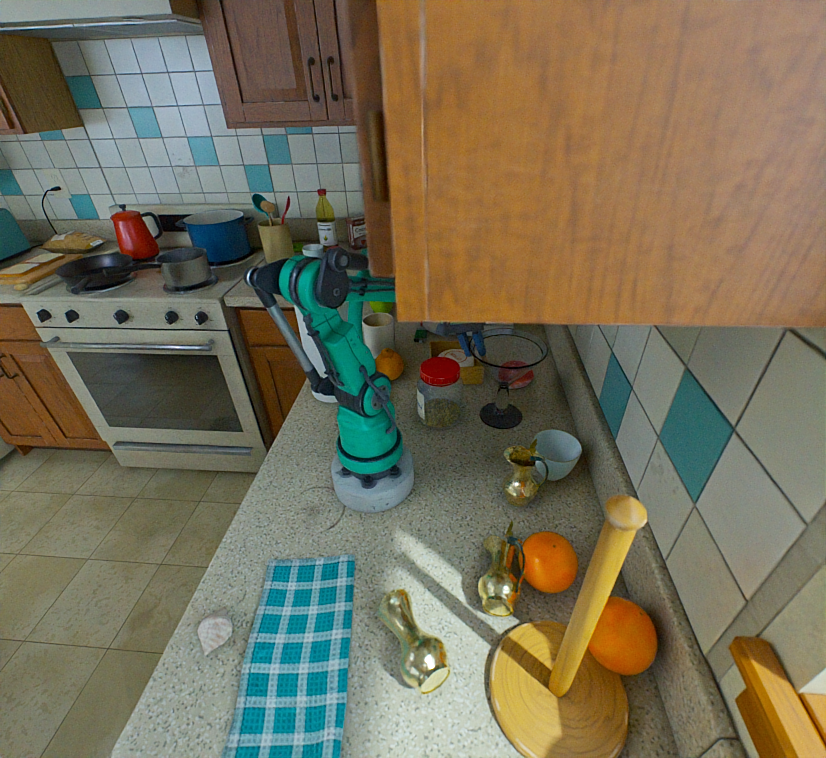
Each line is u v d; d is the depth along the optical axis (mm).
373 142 229
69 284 1578
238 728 482
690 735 437
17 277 1653
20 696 1324
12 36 1506
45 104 1631
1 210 1852
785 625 345
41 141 1847
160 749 476
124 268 1431
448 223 232
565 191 217
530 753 453
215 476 2045
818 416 311
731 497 406
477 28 184
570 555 572
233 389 1692
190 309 1505
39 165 1905
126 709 1288
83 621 1505
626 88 191
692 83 188
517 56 188
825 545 306
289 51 1330
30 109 1575
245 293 1507
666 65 185
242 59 1353
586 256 235
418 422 915
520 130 204
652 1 174
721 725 398
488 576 573
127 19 1244
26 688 1341
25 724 1265
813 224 216
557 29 182
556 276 243
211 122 1746
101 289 1593
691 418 478
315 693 511
